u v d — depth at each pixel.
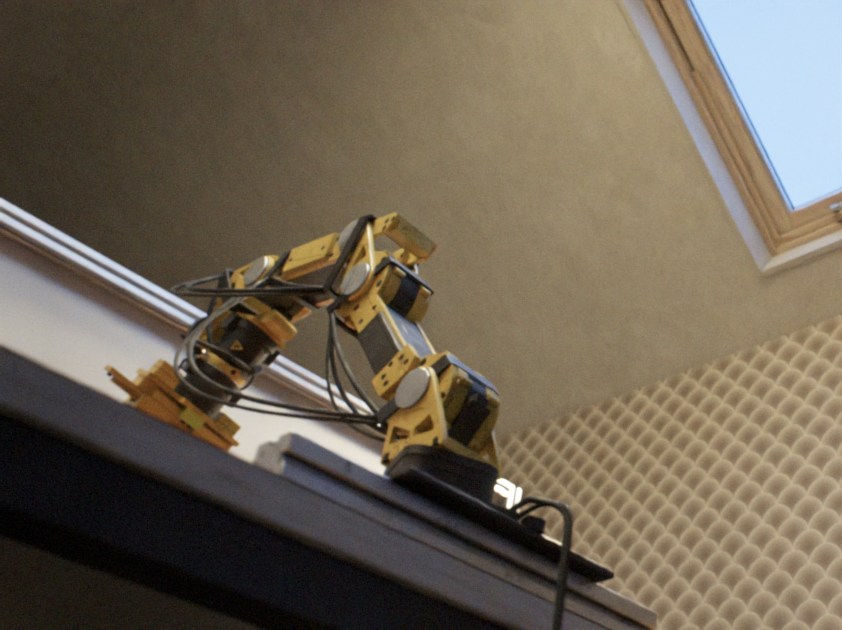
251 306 1.275
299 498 0.628
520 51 2.750
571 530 0.734
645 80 2.649
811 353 2.715
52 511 0.515
